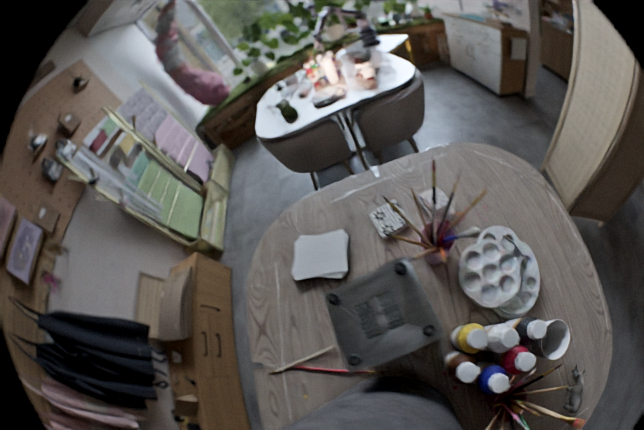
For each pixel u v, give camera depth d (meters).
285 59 2.288
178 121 1.893
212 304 1.411
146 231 1.374
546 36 0.933
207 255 1.917
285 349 0.535
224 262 1.859
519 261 0.390
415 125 1.075
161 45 1.209
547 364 0.278
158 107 1.542
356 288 0.359
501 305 0.370
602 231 0.731
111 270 0.944
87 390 0.338
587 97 0.360
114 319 0.797
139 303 1.102
